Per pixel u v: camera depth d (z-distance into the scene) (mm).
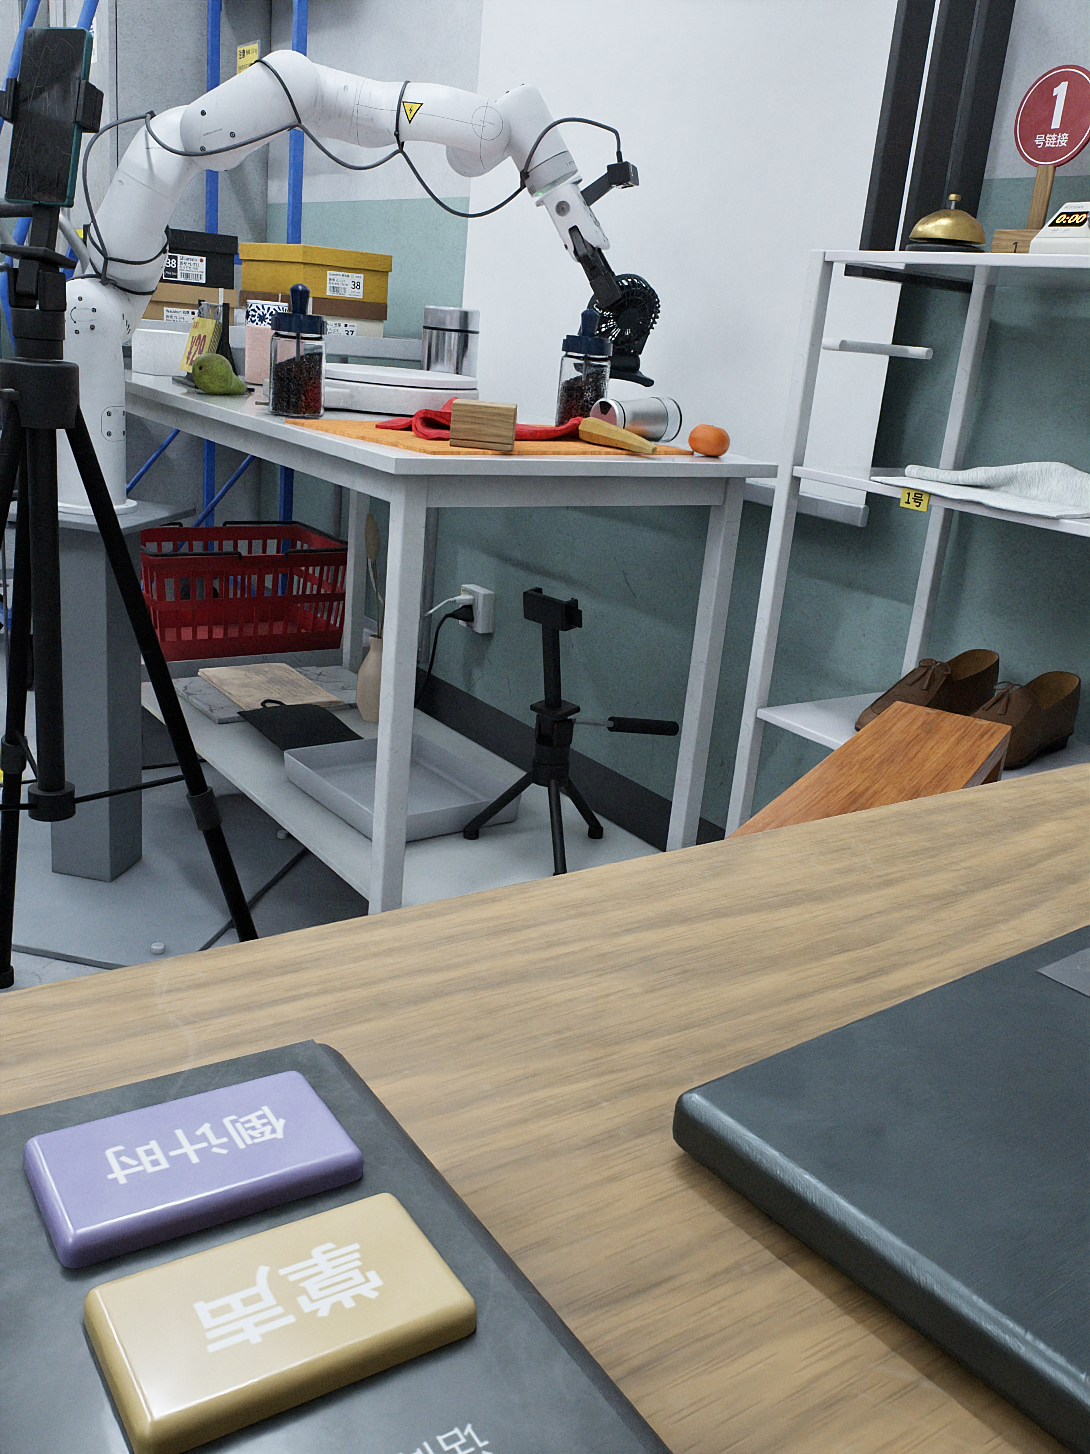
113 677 1875
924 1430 185
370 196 2923
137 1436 129
